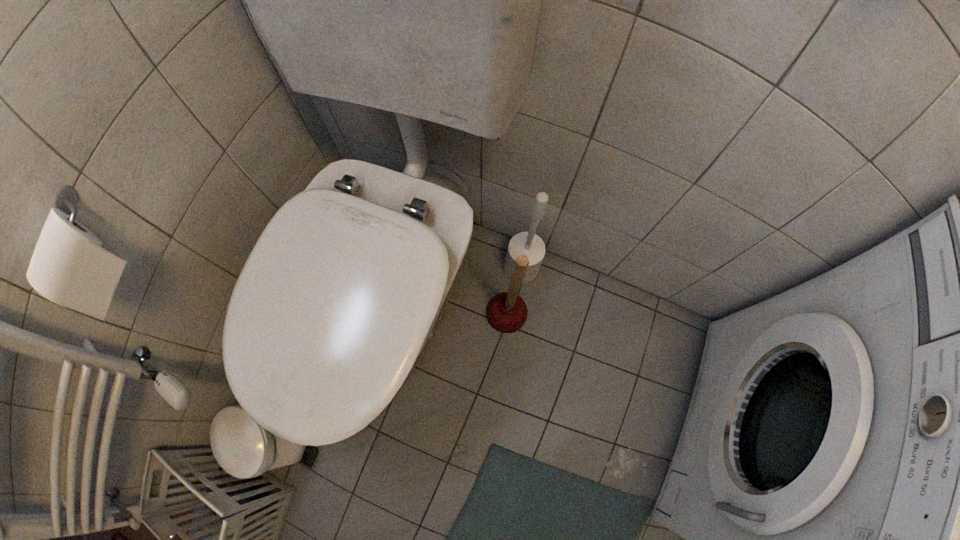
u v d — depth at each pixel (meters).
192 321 0.618
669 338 0.968
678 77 0.382
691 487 0.693
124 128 0.318
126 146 0.336
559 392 0.924
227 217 0.639
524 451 0.873
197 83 0.421
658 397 0.916
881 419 0.268
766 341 0.611
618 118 0.499
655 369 0.940
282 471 0.830
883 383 0.289
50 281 0.200
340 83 0.450
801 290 0.579
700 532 0.566
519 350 0.955
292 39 0.377
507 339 0.964
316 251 0.559
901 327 0.280
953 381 0.145
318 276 0.546
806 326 0.495
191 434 0.666
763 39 0.265
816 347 0.447
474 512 0.808
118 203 0.359
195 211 0.544
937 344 0.193
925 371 0.205
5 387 0.143
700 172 0.516
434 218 0.631
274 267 0.551
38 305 0.226
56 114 0.181
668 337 0.969
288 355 0.506
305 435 0.474
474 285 1.008
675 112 0.436
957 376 0.140
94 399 0.307
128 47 0.253
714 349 0.879
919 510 0.120
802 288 0.577
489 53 0.326
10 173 0.129
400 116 0.560
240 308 0.530
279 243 0.565
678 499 0.717
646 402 0.912
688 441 0.811
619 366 0.943
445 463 0.860
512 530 0.798
